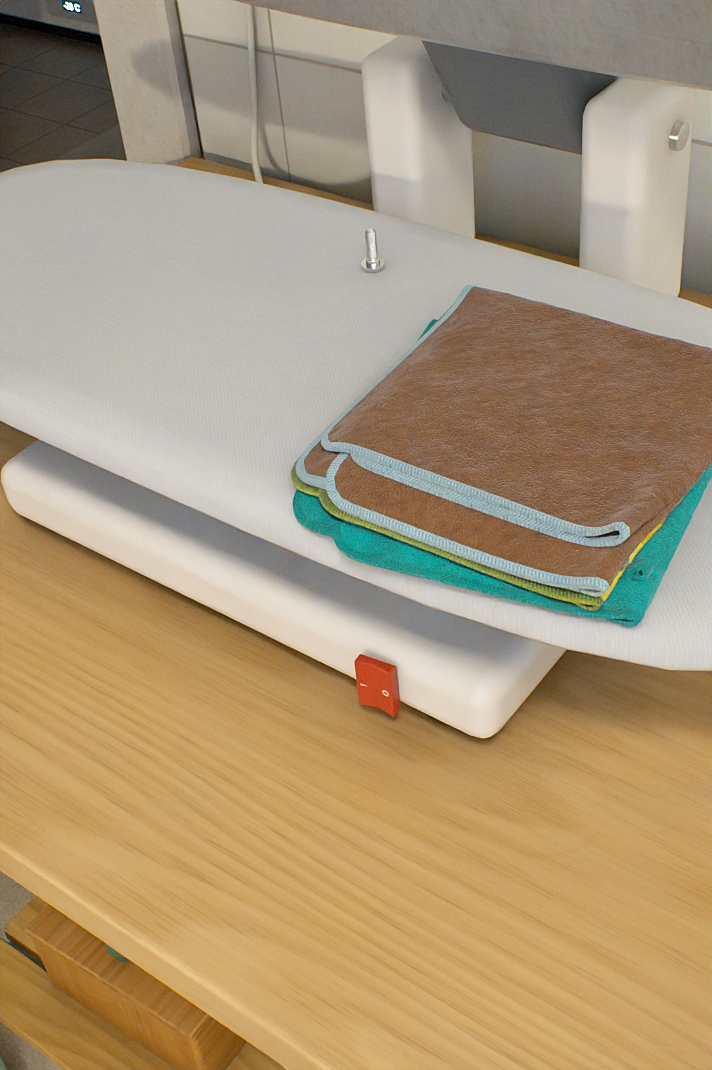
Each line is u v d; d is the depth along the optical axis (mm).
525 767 635
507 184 1005
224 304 716
